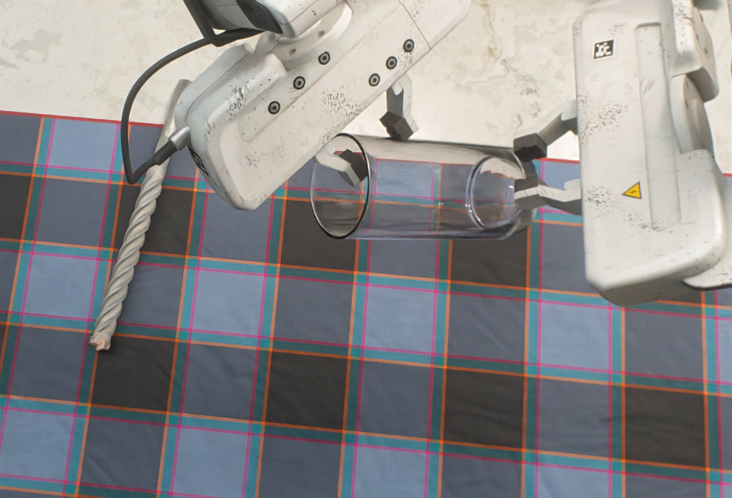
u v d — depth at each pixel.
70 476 0.945
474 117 1.035
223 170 0.535
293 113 0.546
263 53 0.547
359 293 0.985
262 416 0.955
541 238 0.995
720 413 0.941
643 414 0.943
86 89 1.058
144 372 0.970
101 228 1.013
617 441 0.937
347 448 0.944
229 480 0.939
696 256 0.490
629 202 0.526
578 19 0.599
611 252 0.521
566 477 0.930
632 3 0.573
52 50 1.072
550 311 0.974
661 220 0.512
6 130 1.047
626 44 0.568
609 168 0.542
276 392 0.961
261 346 0.974
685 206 0.504
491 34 1.061
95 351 0.978
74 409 0.962
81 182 1.028
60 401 0.965
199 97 0.536
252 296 0.988
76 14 1.084
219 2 0.487
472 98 1.041
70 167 1.033
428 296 0.982
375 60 0.555
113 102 1.053
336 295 0.985
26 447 0.954
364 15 0.543
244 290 0.990
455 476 0.933
